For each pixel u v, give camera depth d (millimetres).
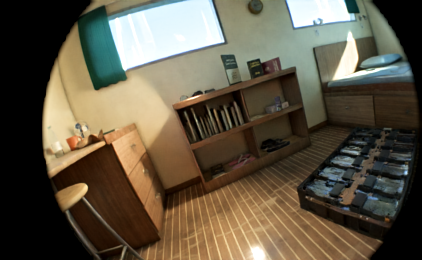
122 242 748
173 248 946
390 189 685
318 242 722
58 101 1090
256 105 1746
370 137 1167
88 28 1172
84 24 1138
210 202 1306
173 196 1561
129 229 976
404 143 940
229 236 932
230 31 1556
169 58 1434
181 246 948
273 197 1142
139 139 1401
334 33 1919
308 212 918
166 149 1544
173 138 1549
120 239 744
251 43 1633
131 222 975
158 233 1049
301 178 1241
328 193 832
